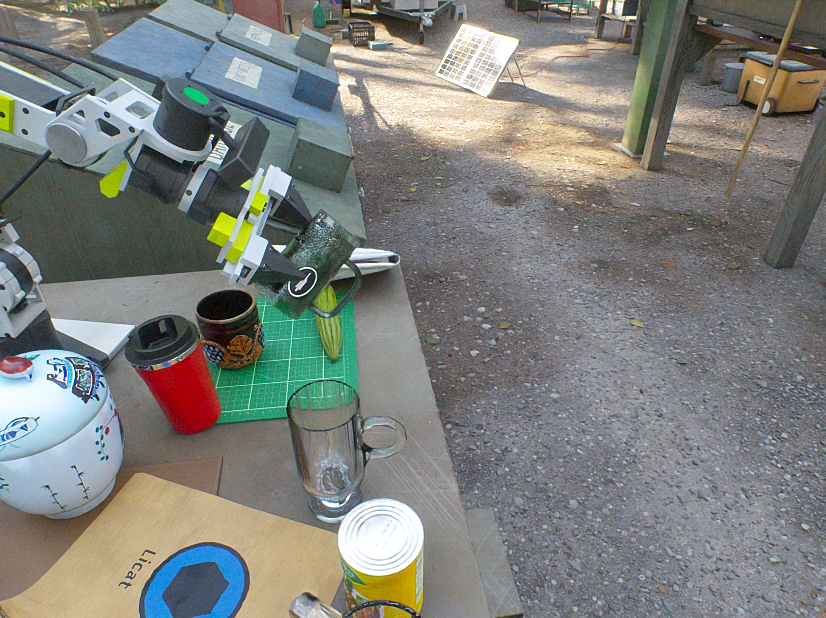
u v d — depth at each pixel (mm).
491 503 1772
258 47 2299
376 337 905
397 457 707
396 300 991
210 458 703
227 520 632
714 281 2820
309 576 580
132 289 1024
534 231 3260
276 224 1181
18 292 743
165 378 669
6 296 731
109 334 893
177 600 557
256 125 668
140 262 1175
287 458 706
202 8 2577
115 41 1707
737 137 4580
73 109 580
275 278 674
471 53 5896
